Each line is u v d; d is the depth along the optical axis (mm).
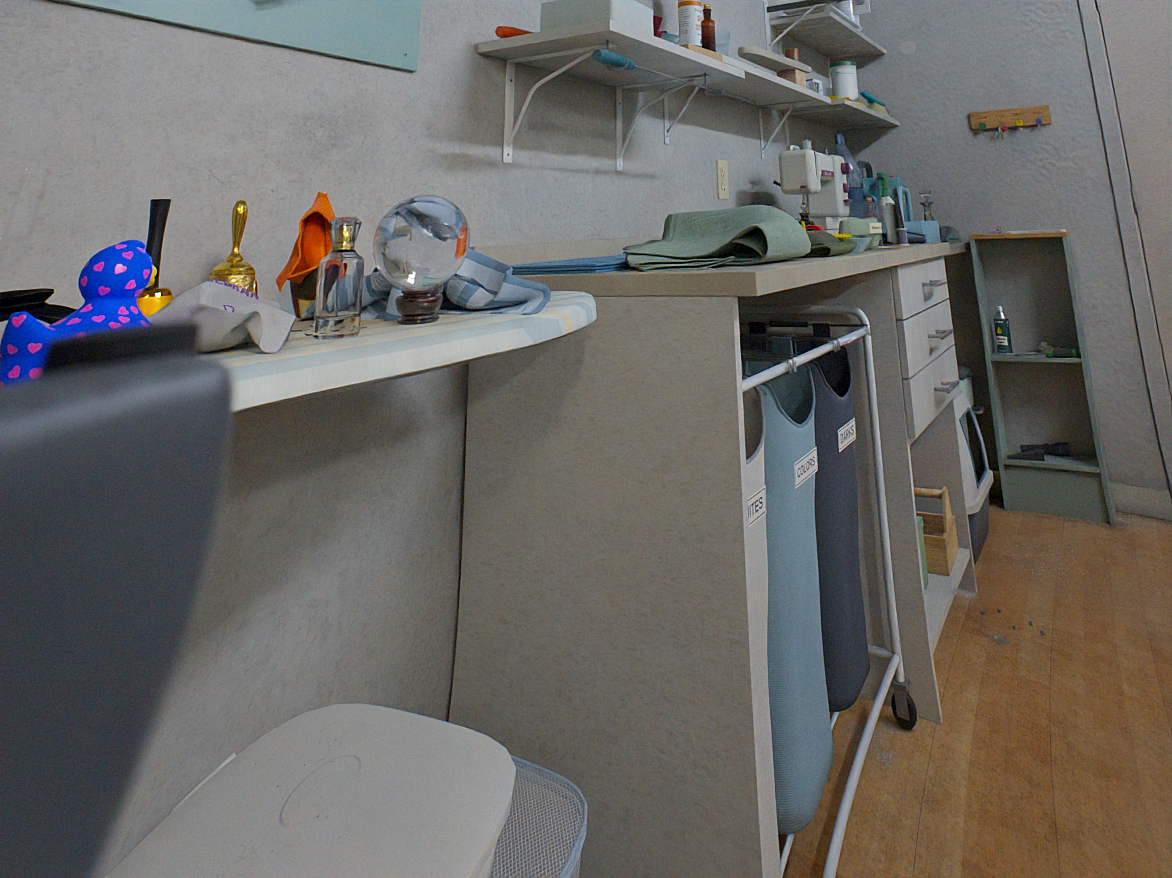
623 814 1077
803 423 1521
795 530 1438
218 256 1021
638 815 1069
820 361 1904
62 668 54
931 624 1836
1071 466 2735
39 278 859
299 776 816
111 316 582
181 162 1000
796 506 1451
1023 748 1669
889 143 3424
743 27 2713
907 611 1762
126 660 56
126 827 926
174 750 949
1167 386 2788
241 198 1061
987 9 3367
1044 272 3045
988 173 3217
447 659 1240
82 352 61
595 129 1814
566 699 1140
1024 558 2409
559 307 986
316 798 788
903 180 3362
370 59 1271
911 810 1523
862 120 3202
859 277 1974
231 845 776
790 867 1430
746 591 1060
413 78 1358
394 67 1316
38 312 696
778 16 3049
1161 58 3032
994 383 2927
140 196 951
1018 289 3072
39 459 52
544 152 1638
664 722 1073
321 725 872
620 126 1903
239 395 582
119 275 591
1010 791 1580
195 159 1016
